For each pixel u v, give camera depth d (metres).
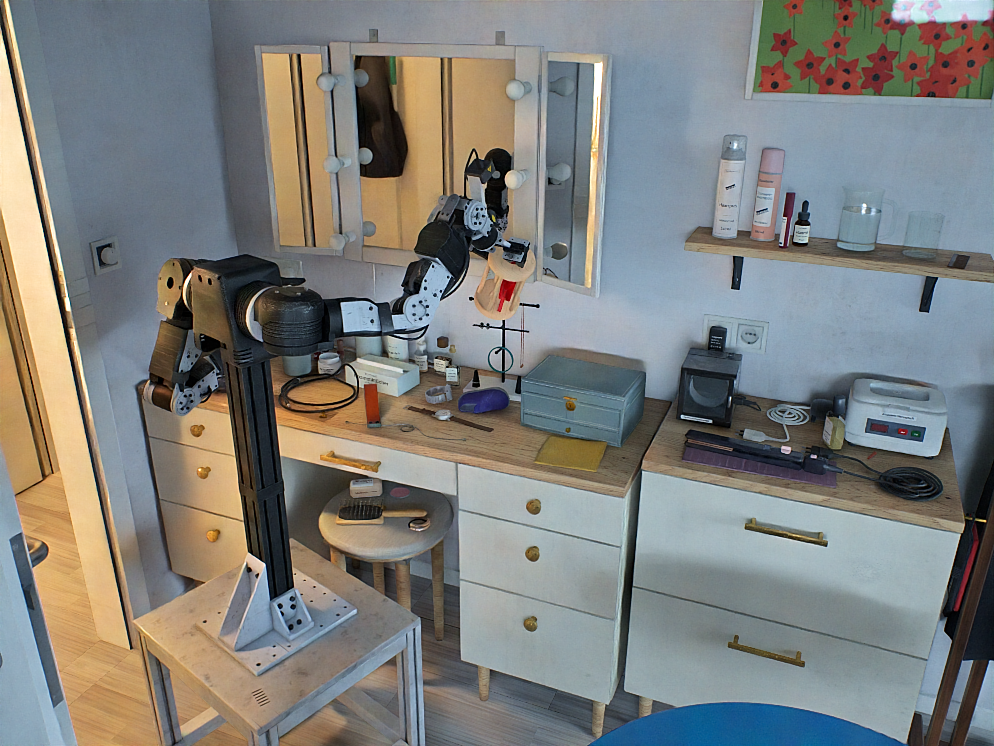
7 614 0.909
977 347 1.815
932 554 1.580
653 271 2.031
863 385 1.821
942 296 1.805
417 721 1.880
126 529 2.236
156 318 2.238
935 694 2.147
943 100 1.659
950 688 1.792
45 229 1.895
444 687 2.235
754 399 2.021
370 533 2.089
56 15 1.827
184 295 1.519
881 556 1.620
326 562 1.953
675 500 1.749
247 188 2.402
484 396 2.033
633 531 1.898
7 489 0.885
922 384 1.886
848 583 1.666
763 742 1.148
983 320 1.791
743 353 2.018
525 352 2.247
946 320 1.819
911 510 1.571
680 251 1.988
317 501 2.363
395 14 2.047
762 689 1.835
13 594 0.897
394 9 2.043
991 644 1.839
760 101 1.804
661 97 1.879
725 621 1.808
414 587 2.624
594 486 1.759
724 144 1.864
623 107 1.919
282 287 1.407
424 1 2.008
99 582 2.295
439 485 1.924
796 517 1.658
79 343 2.000
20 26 1.738
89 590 2.327
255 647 1.676
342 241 2.210
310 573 1.914
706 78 1.829
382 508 2.170
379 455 1.961
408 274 1.532
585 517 1.802
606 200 2.012
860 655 1.713
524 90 1.885
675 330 2.063
